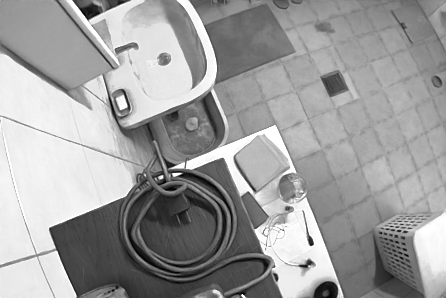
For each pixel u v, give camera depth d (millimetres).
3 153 343
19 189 355
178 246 389
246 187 1045
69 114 641
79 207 526
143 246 376
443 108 1911
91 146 716
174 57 1222
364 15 1995
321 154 1866
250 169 1030
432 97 1921
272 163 1032
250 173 1029
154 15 1211
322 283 986
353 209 1823
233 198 397
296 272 1008
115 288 350
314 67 1937
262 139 1043
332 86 1927
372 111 1902
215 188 399
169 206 379
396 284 1648
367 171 1853
